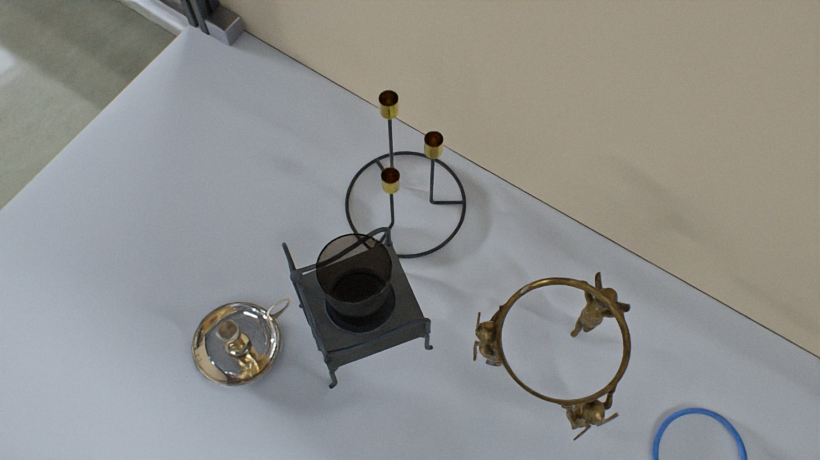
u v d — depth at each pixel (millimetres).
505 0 821
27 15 2307
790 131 736
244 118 1169
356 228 1093
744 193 843
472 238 1085
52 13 2309
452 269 1066
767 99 721
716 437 972
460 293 1052
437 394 995
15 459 968
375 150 1145
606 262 1069
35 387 1004
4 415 990
